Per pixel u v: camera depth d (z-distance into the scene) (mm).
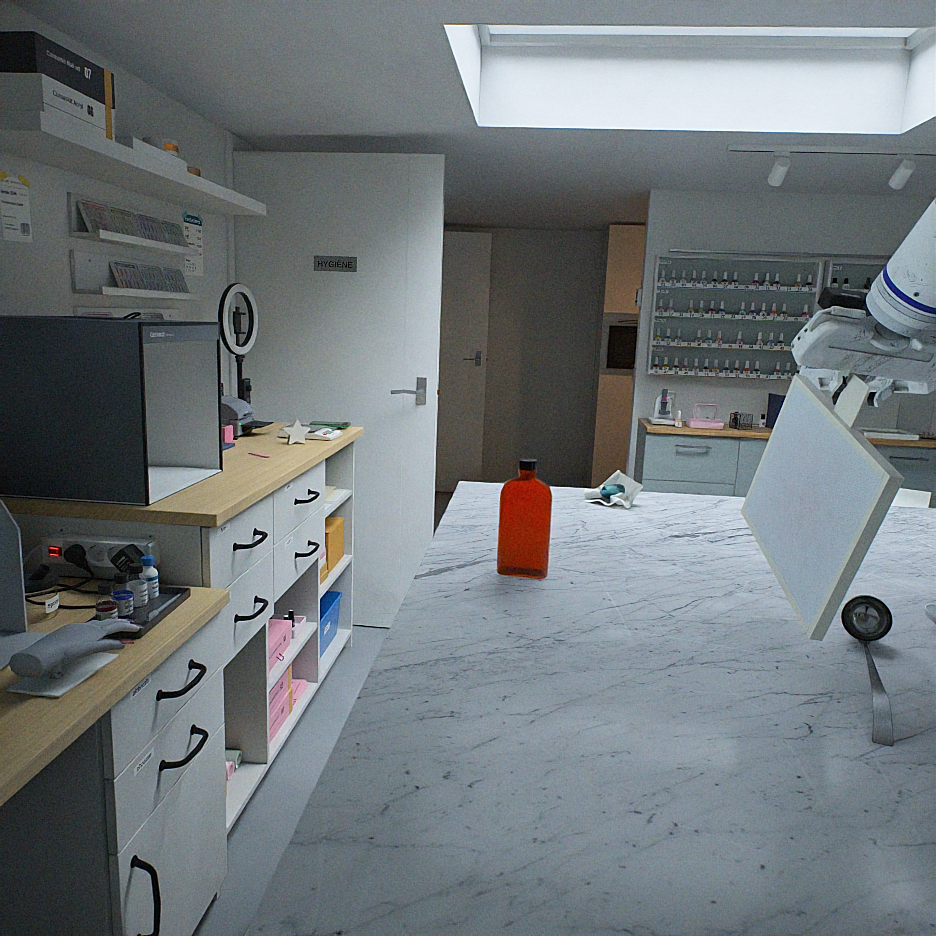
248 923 1718
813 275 3935
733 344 3968
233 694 2160
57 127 1621
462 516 1778
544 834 689
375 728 854
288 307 3153
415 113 2648
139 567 1513
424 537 3256
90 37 2020
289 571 2225
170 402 2049
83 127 1736
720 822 716
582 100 2739
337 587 3112
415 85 2325
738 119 2701
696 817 722
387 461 3217
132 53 2135
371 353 3142
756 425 4000
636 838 689
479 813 715
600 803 737
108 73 1818
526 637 1115
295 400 3221
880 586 1404
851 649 1119
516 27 2645
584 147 3059
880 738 867
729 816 725
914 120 2561
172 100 2580
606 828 701
